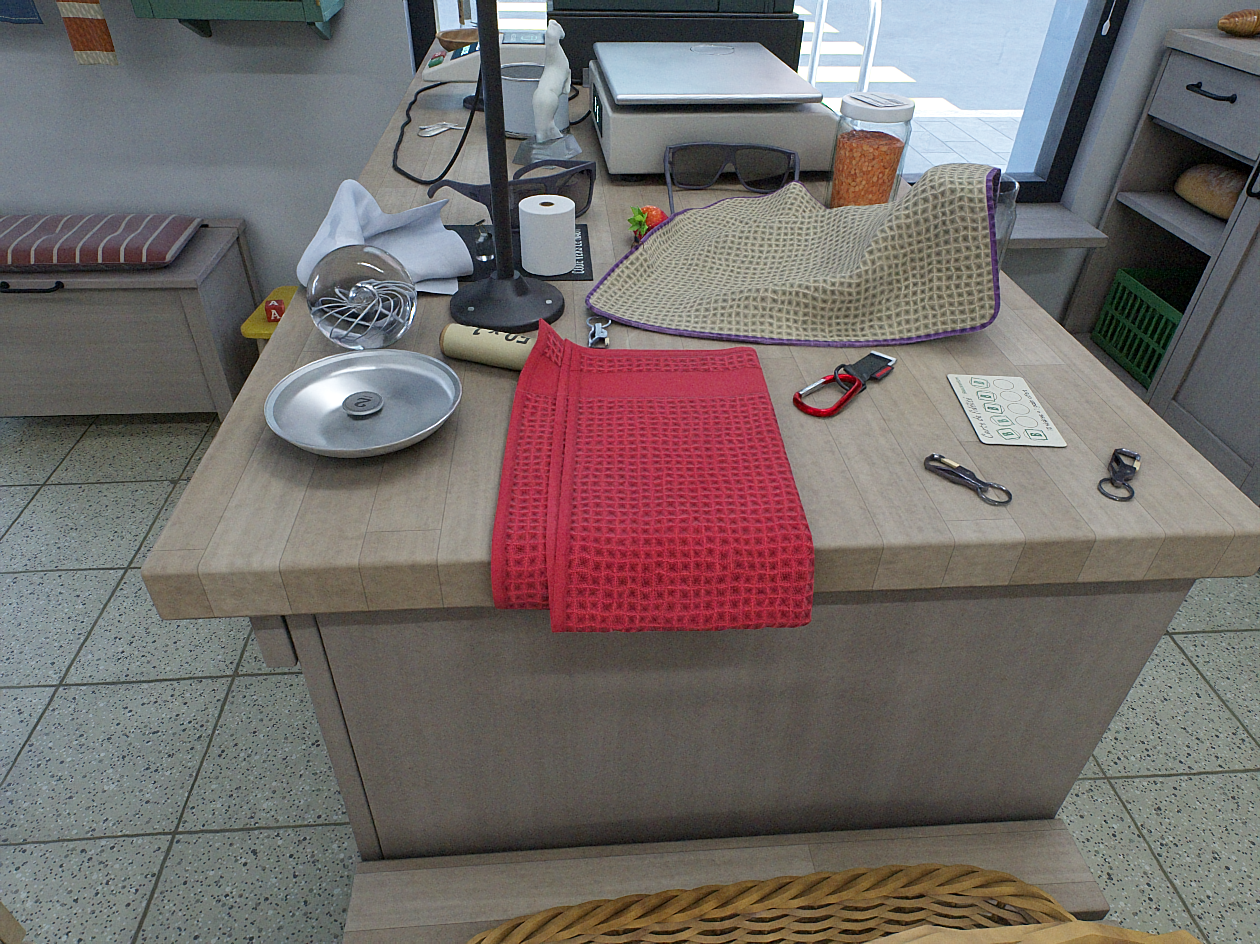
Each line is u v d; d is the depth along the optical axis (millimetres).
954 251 638
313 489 502
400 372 592
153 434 2134
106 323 1902
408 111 1190
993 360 650
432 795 612
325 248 686
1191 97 1968
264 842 1277
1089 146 2229
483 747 583
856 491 513
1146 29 2052
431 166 1005
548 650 528
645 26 1315
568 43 1321
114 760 1385
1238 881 1266
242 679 1521
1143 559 498
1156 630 563
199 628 1617
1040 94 2445
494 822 640
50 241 1839
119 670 1533
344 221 698
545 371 595
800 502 487
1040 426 573
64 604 1660
